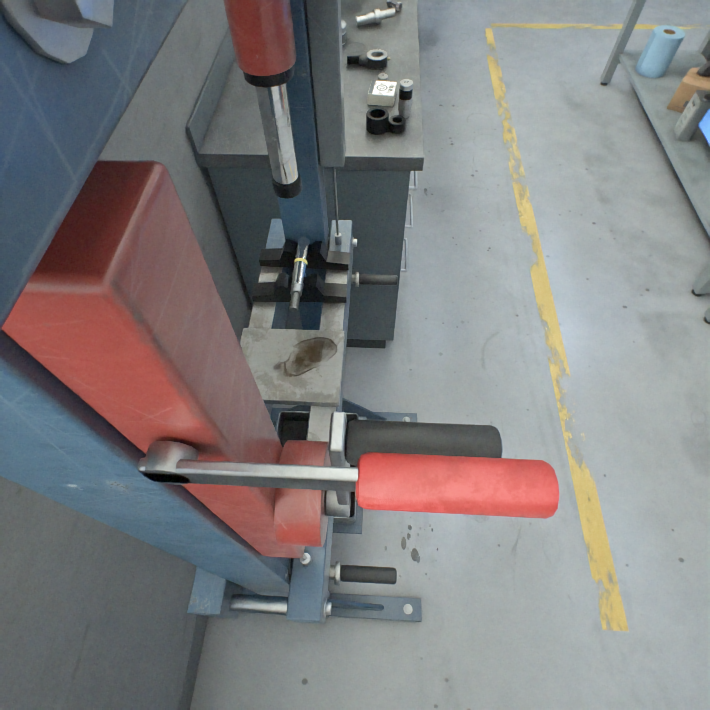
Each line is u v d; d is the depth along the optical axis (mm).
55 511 691
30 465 204
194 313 151
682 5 3482
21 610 630
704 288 1939
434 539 1481
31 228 75
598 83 2919
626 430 1667
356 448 228
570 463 1605
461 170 2479
